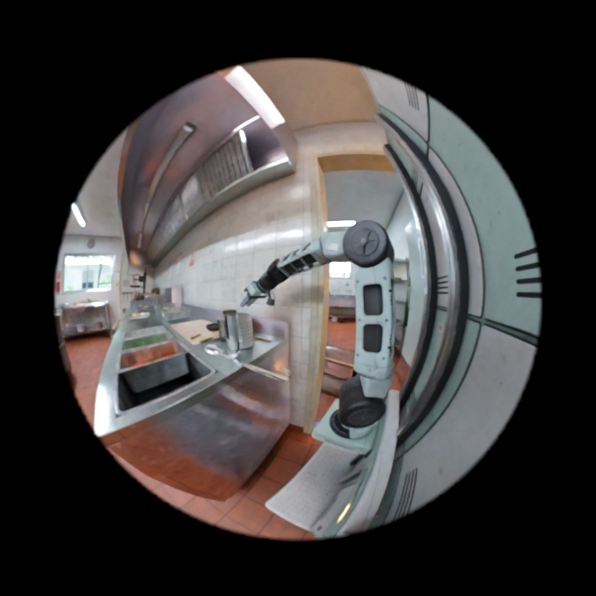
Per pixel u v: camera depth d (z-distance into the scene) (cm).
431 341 19.0
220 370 29.2
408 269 163.5
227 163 50.9
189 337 46.7
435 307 18.9
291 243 61.9
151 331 43.9
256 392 38.3
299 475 23.0
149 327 43.5
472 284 6.4
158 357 28.9
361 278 23.0
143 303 110.5
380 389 19.3
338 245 26.8
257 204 69.1
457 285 8.7
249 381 35.6
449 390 6.7
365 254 21.0
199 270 96.6
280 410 55.0
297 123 42.6
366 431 17.9
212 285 87.9
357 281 23.5
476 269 5.2
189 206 80.6
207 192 68.6
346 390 26.5
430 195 9.3
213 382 23.4
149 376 17.6
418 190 15.8
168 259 152.9
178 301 110.9
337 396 109.2
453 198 5.4
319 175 53.4
